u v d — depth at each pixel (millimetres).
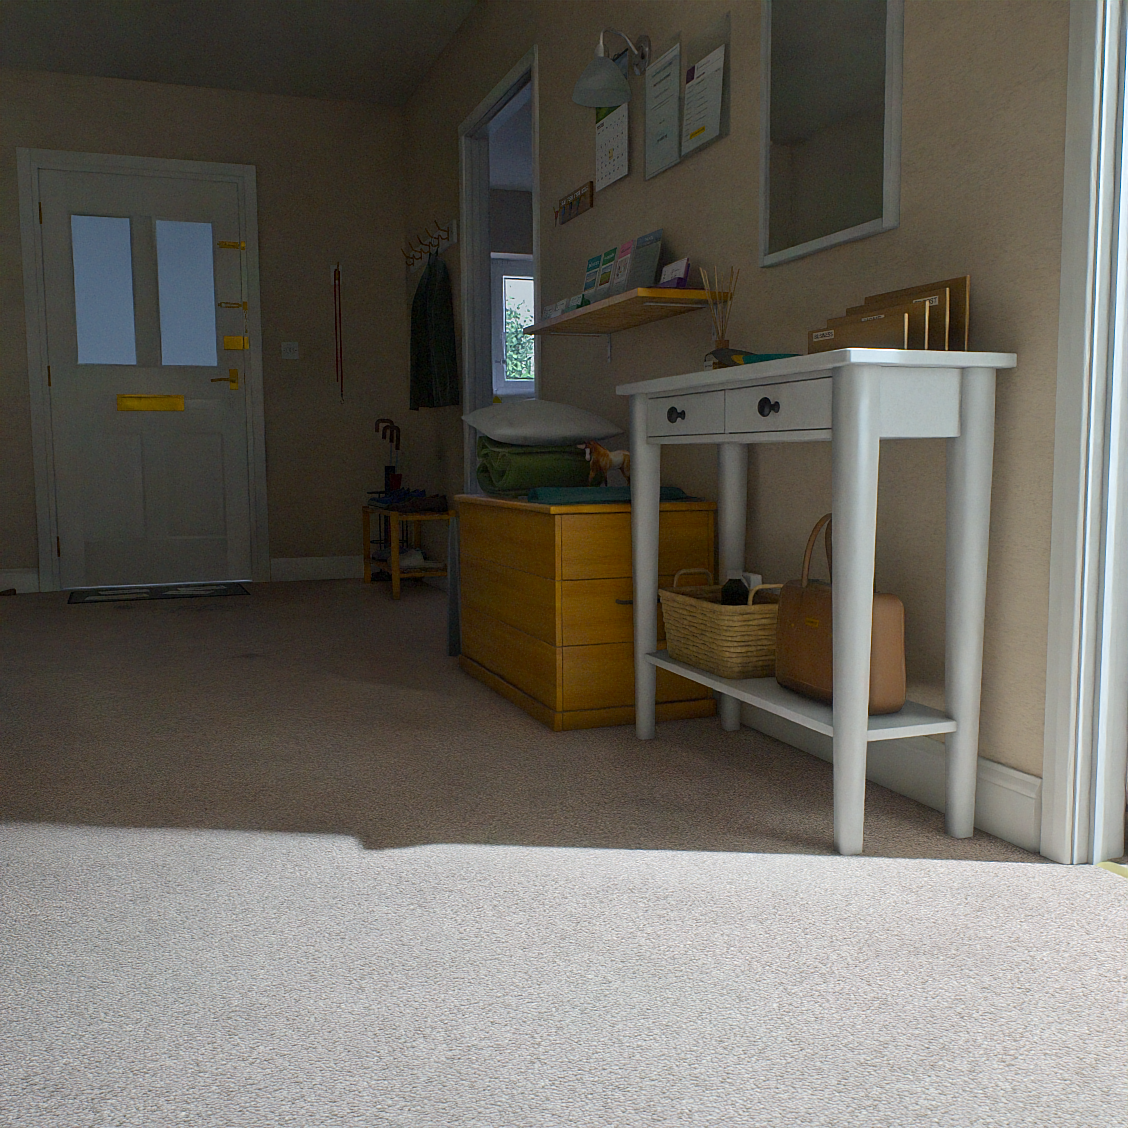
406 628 4248
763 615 2216
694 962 1431
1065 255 1701
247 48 5065
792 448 2473
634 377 3257
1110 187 1660
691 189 2871
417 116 5615
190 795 2160
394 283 5996
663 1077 1167
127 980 1395
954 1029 1259
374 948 1480
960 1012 1298
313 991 1362
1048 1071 1172
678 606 2389
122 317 5568
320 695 3061
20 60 5193
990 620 1909
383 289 5979
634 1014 1299
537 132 3935
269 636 4084
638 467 2483
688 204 2891
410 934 1522
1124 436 1698
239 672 3400
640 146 3150
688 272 2907
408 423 6091
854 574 1755
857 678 1778
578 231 3623
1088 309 1674
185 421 5699
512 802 2100
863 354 1693
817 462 2383
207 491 5769
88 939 1515
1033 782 1818
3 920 1580
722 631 2217
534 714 2766
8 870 1772
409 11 4660
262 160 5711
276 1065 1196
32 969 1427
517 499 2968
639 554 2506
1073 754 1744
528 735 2603
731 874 1730
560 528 2597
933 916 1567
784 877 1716
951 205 1956
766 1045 1229
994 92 1847
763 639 2225
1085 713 1737
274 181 5740
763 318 2565
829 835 1904
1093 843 1754
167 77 5441
